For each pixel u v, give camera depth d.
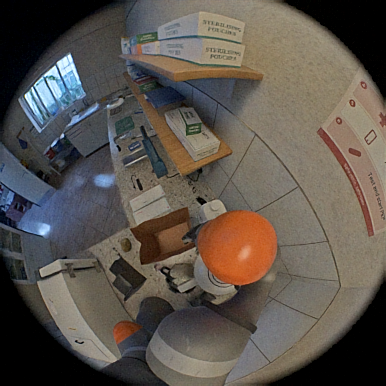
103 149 2.137
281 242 0.430
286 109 0.211
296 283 0.363
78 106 1.362
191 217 0.827
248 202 0.555
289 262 0.410
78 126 1.320
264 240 0.130
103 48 0.721
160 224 0.579
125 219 1.634
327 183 0.193
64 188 1.717
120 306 0.486
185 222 0.809
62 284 0.231
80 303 0.240
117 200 1.737
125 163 0.901
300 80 0.132
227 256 0.130
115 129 1.150
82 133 1.489
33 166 1.208
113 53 0.938
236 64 0.166
